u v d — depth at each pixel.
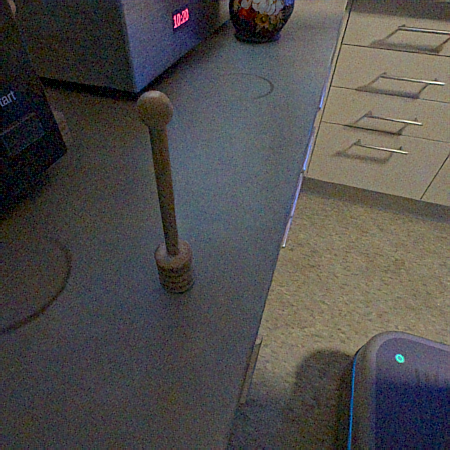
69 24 0.297
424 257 1.348
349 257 1.342
